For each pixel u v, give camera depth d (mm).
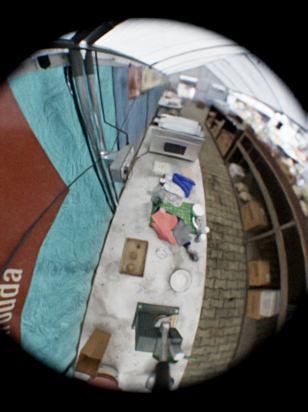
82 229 820
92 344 248
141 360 281
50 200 379
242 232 1530
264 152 1142
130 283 499
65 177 516
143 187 792
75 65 229
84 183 725
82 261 854
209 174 2146
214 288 1132
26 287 250
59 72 222
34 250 322
